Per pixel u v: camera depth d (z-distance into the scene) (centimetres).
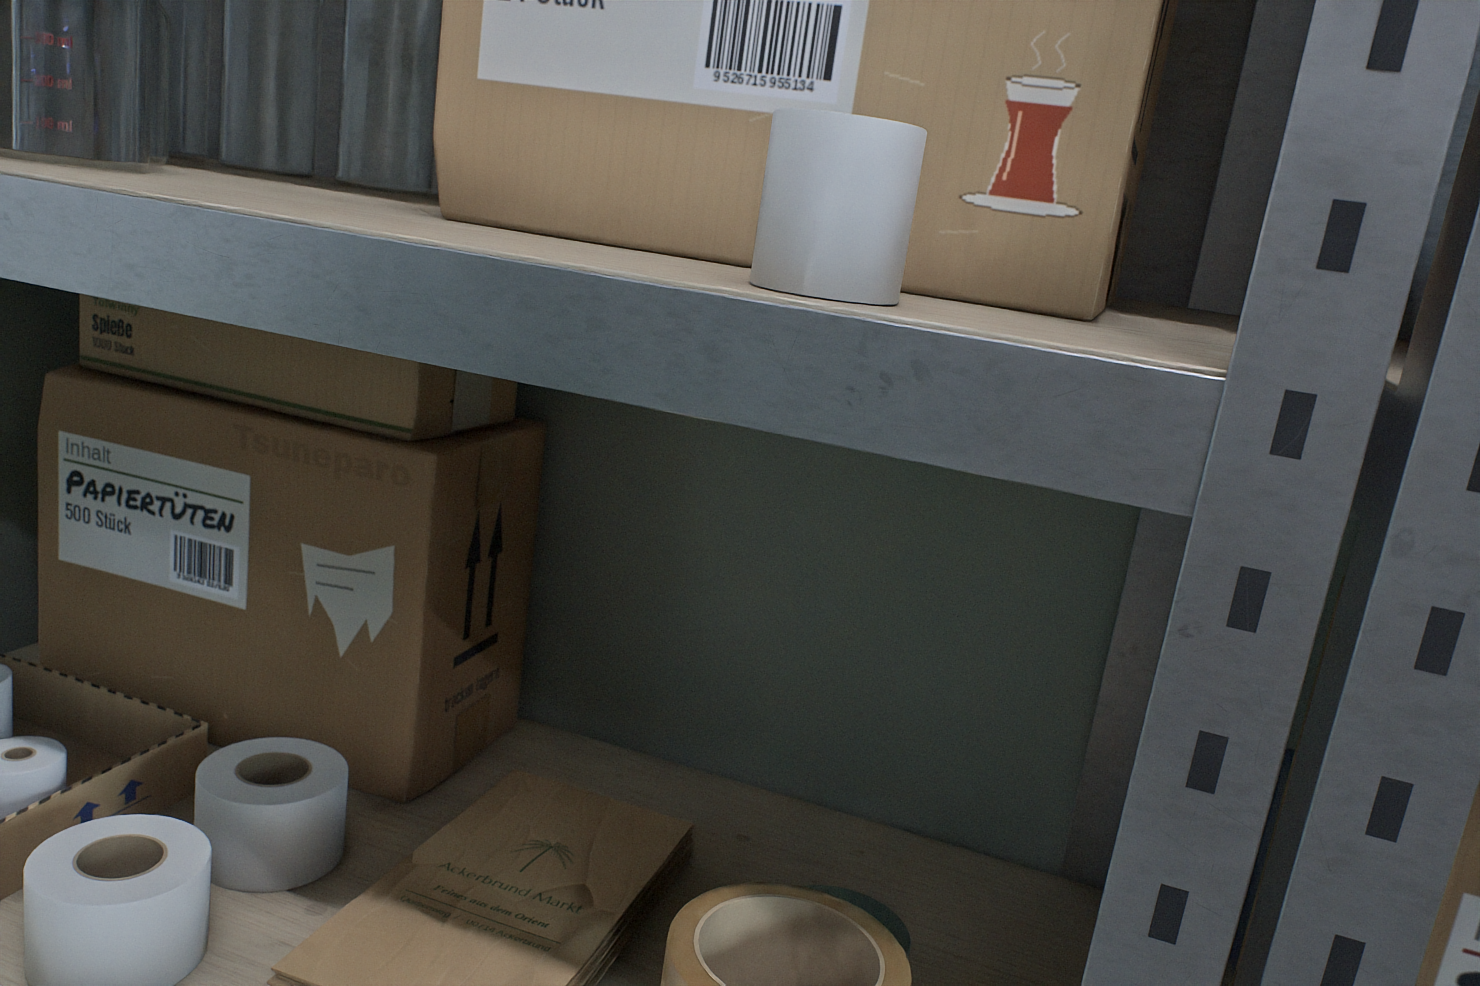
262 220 42.0
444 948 65.2
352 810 83.1
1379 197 30.3
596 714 100.0
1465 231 30.4
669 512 94.3
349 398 80.7
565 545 98.0
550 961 65.5
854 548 89.7
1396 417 33.6
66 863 63.0
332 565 82.6
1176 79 76.7
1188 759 34.5
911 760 91.3
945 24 45.3
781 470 90.5
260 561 84.6
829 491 89.6
